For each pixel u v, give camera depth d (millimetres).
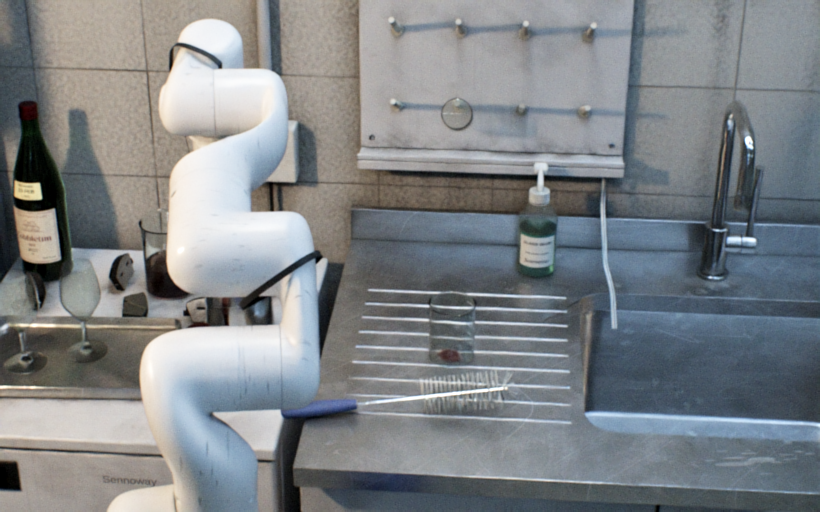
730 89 2339
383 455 1921
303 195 2490
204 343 1354
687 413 2422
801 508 1861
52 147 2485
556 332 2214
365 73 2353
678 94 2350
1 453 2026
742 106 2160
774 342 2345
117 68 2407
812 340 2338
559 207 2462
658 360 2378
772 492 1853
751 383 2385
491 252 2456
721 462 1909
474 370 2114
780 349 2350
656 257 2441
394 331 2211
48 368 2161
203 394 1347
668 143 2391
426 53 2328
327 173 2467
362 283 2354
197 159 1447
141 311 2294
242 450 1384
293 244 1368
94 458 2017
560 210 2464
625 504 1929
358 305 2288
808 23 2277
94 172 2501
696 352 2365
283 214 1390
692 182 2420
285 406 1373
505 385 2076
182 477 1362
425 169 2366
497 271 2394
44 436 2006
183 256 1359
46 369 2159
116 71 2410
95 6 2359
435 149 2408
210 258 1356
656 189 2432
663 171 2415
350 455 1920
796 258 2440
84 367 2164
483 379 2092
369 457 1917
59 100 2443
